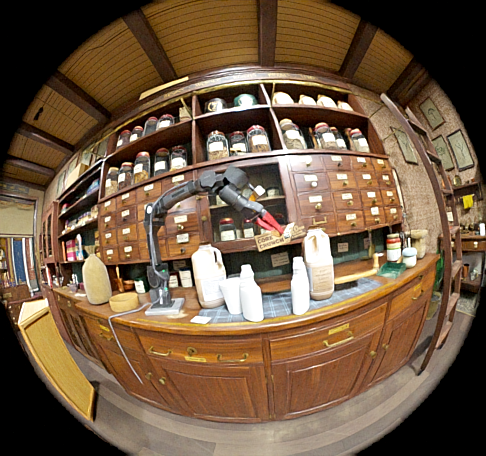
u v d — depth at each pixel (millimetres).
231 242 731
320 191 704
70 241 1016
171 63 747
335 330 399
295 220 711
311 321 383
